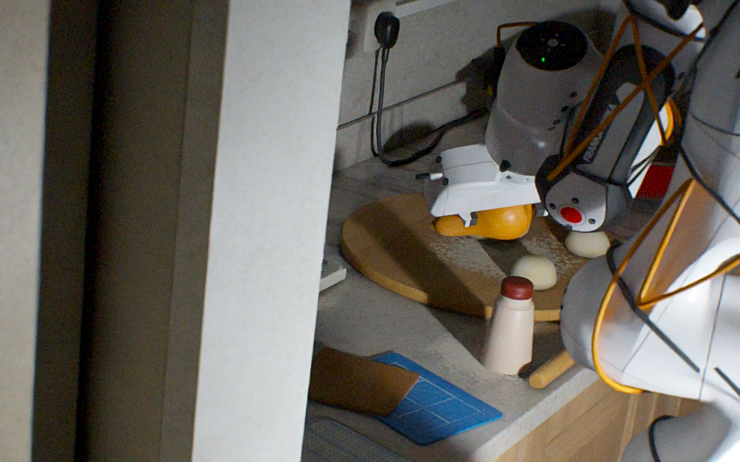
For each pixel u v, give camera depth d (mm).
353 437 1804
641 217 2555
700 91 1322
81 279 1211
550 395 1968
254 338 1244
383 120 2662
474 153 1860
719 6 1314
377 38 2569
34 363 1193
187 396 1205
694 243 1340
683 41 1409
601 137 1600
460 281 2207
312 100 1215
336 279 2183
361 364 1968
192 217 1157
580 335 1399
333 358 1970
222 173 1143
